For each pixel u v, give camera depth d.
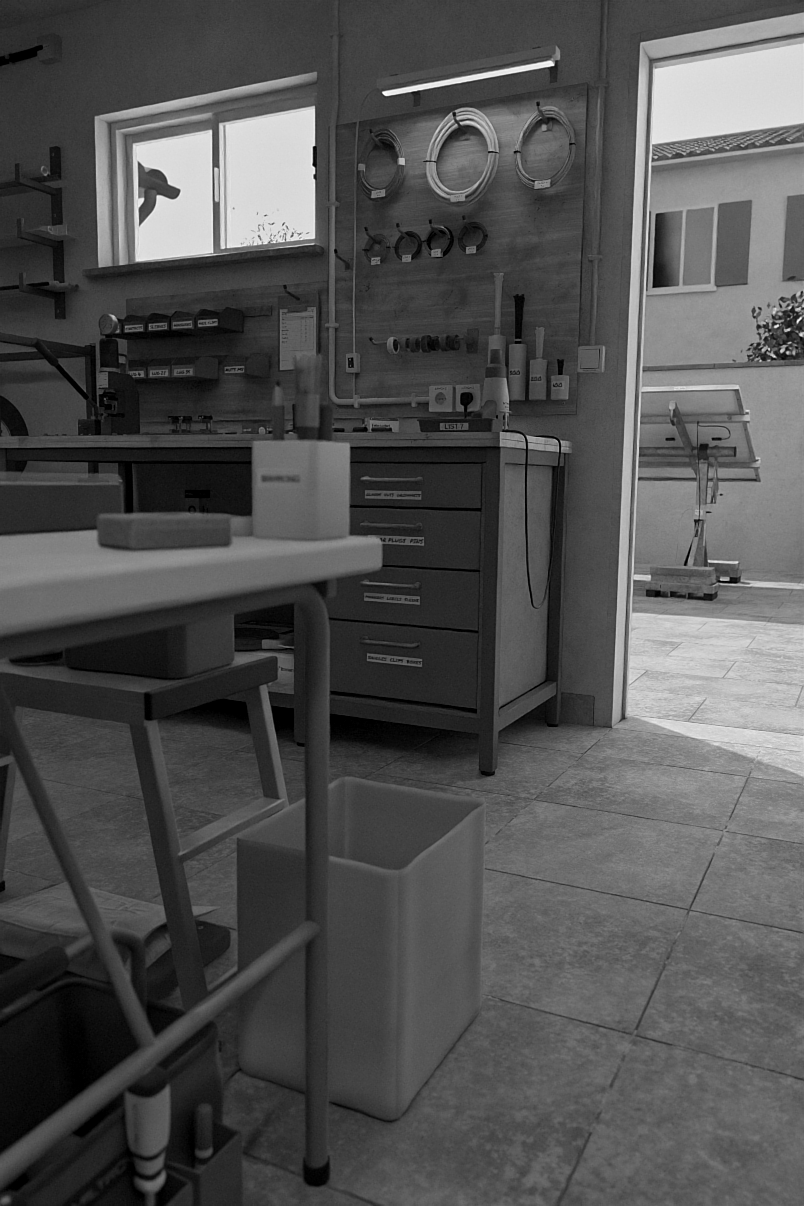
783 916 1.742
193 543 0.803
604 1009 1.428
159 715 1.270
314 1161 1.062
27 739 2.836
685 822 2.217
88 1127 1.089
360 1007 1.170
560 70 2.906
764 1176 1.088
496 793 2.406
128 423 3.327
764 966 1.561
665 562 9.032
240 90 3.431
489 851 2.029
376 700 2.683
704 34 2.739
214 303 3.527
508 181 2.995
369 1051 1.169
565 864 1.965
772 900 1.808
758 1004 1.447
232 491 3.604
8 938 1.473
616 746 2.844
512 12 2.951
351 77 3.210
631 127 2.833
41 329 3.935
